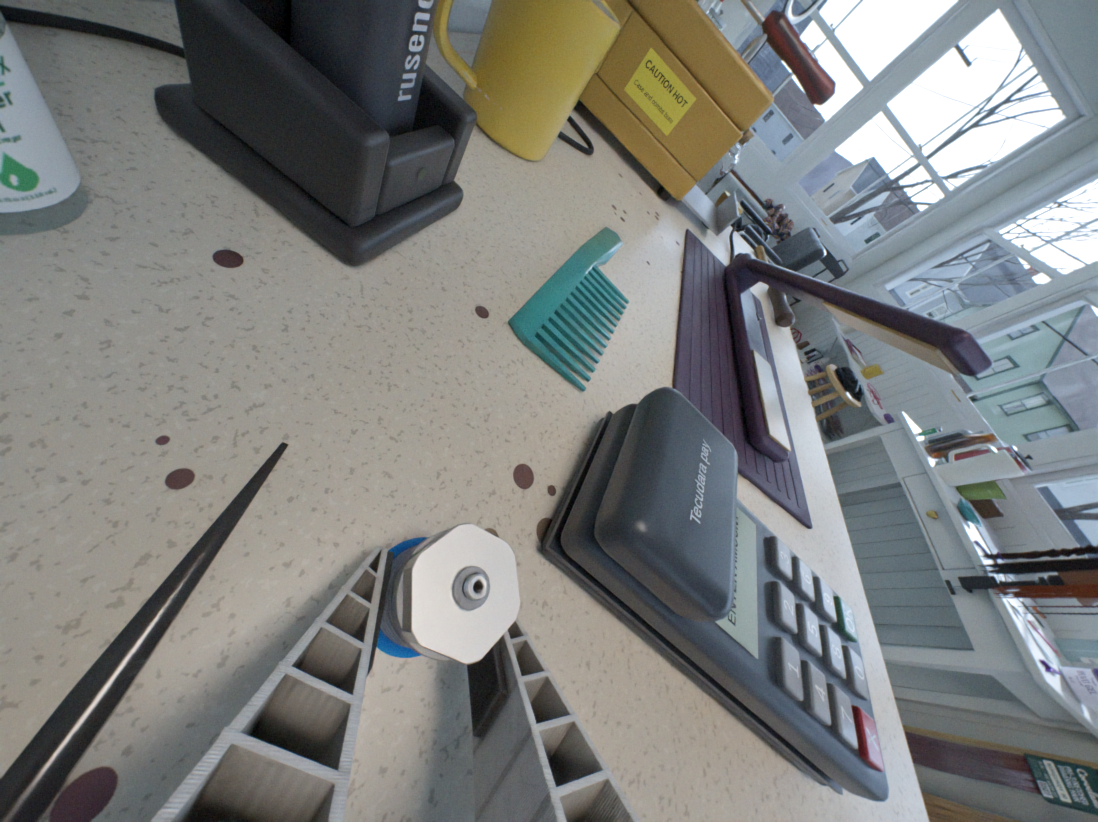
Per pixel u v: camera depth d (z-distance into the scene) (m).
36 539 0.071
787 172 2.847
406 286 0.153
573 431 0.169
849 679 0.147
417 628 0.064
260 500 0.093
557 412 0.169
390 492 0.111
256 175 0.125
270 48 0.102
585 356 0.202
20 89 0.076
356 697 0.051
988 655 1.058
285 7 0.115
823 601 0.160
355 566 0.097
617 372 0.212
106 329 0.092
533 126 0.252
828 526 0.275
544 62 0.220
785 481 0.260
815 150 2.704
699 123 0.379
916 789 0.186
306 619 0.087
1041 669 0.966
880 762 0.131
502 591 0.075
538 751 0.058
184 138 0.128
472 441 0.136
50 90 0.111
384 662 0.091
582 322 0.208
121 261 0.100
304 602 0.088
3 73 0.072
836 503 0.305
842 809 0.152
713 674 0.125
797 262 2.189
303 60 0.108
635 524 0.097
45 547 0.071
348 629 0.069
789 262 2.233
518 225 0.228
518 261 0.209
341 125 0.107
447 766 0.089
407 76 0.126
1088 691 1.003
